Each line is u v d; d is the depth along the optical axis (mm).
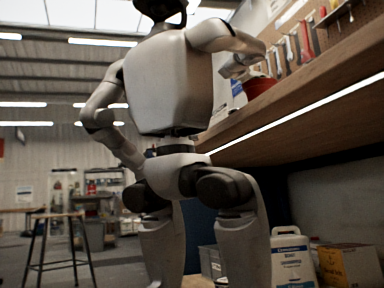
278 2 2151
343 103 754
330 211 1768
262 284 697
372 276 1383
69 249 4768
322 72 564
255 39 907
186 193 763
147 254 859
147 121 826
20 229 12232
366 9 1491
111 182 8296
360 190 1576
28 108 13386
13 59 10585
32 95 13383
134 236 6547
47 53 10555
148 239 857
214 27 793
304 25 1793
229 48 852
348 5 1536
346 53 514
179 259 871
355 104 770
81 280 2754
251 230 704
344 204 1673
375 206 1502
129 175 13666
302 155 1650
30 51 10373
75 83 12604
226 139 1092
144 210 847
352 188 1620
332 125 984
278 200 2082
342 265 1362
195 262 1877
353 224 1625
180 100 771
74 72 11783
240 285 709
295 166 1915
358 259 1384
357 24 1537
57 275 3061
